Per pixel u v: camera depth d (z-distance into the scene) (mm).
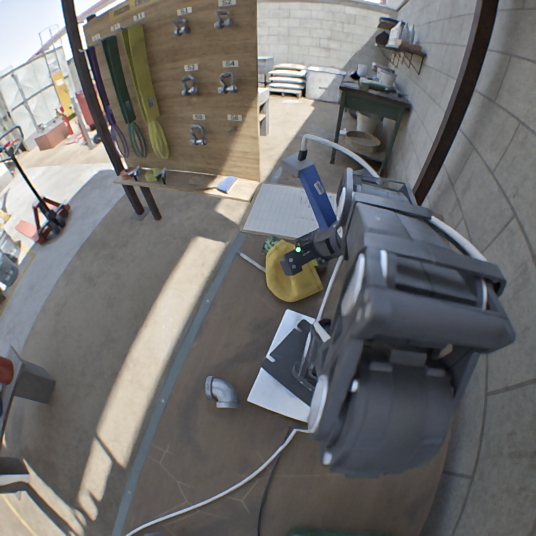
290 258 359
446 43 671
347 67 3290
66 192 2152
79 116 2270
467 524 167
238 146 1019
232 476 317
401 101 1437
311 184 323
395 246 104
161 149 1097
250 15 478
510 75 291
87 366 1119
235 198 1106
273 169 2158
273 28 2895
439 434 80
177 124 972
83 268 1521
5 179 2652
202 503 275
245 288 532
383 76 1743
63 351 1145
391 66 2597
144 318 1328
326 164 2239
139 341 1246
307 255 373
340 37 2776
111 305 1363
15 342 1101
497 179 469
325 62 3330
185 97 833
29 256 1592
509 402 274
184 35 562
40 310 1289
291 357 427
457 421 413
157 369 1165
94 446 848
